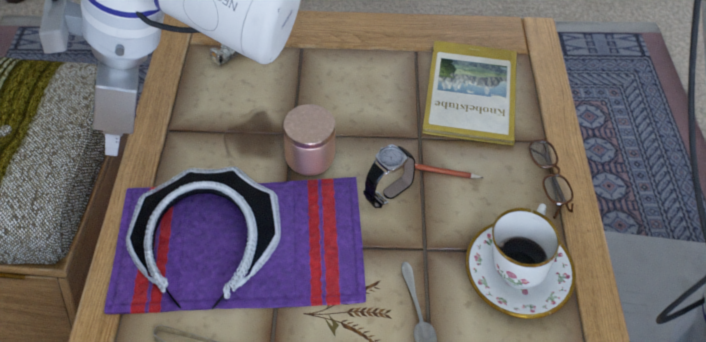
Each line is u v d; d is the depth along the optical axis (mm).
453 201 1201
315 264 1115
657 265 1323
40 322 1530
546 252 1097
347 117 1318
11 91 1588
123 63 991
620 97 2279
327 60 1414
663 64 2378
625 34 2471
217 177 1187
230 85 1367
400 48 1440
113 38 949
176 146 1269
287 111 1326
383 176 1233
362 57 1421
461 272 1116
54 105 1558
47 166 1458
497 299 1066
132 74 996
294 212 1178
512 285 1090
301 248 1134
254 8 870
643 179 2071
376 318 1064
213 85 1366
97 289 1088
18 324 1539
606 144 2154
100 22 945
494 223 1077
